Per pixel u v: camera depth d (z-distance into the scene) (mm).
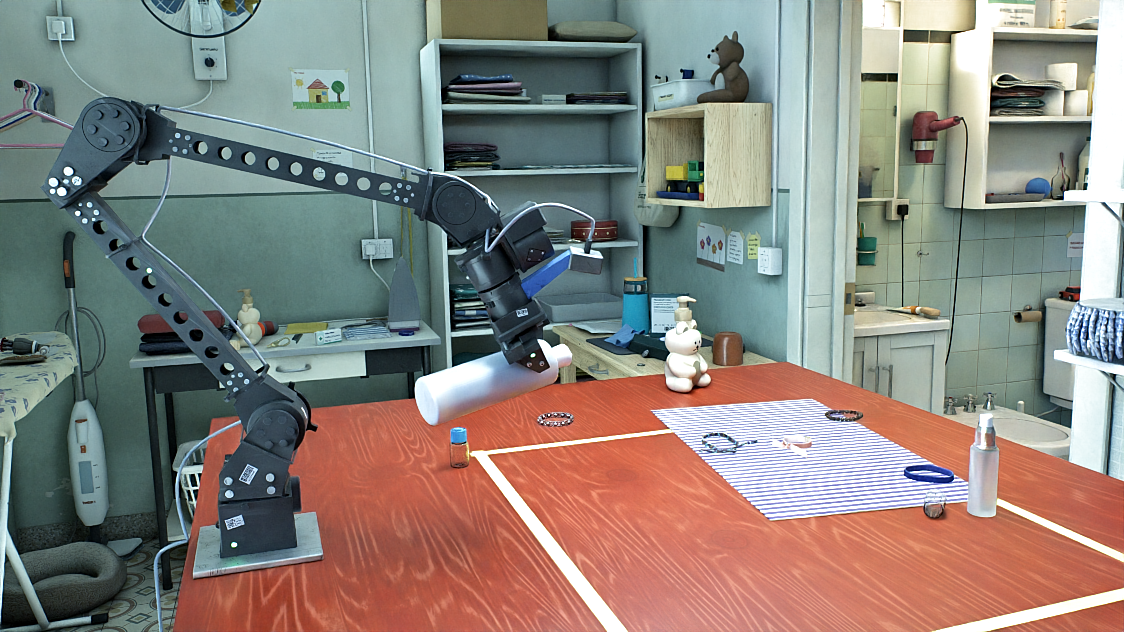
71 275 3198
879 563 1066
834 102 2477
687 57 3171
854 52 2474
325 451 1536
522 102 3414
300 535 1160
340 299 3611
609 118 3812
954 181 3515
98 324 3358
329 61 3474
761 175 2674
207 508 1284
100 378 3385
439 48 3375
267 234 3493
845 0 2430
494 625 939
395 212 3629
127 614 2899
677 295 3060
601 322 3446
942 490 1293
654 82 3456
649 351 2798
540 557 1101
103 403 3400
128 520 3481
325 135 3507
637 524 1196
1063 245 3791
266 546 1112
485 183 3705
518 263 1151
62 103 3223
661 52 3377
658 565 1073
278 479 1105
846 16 2438
